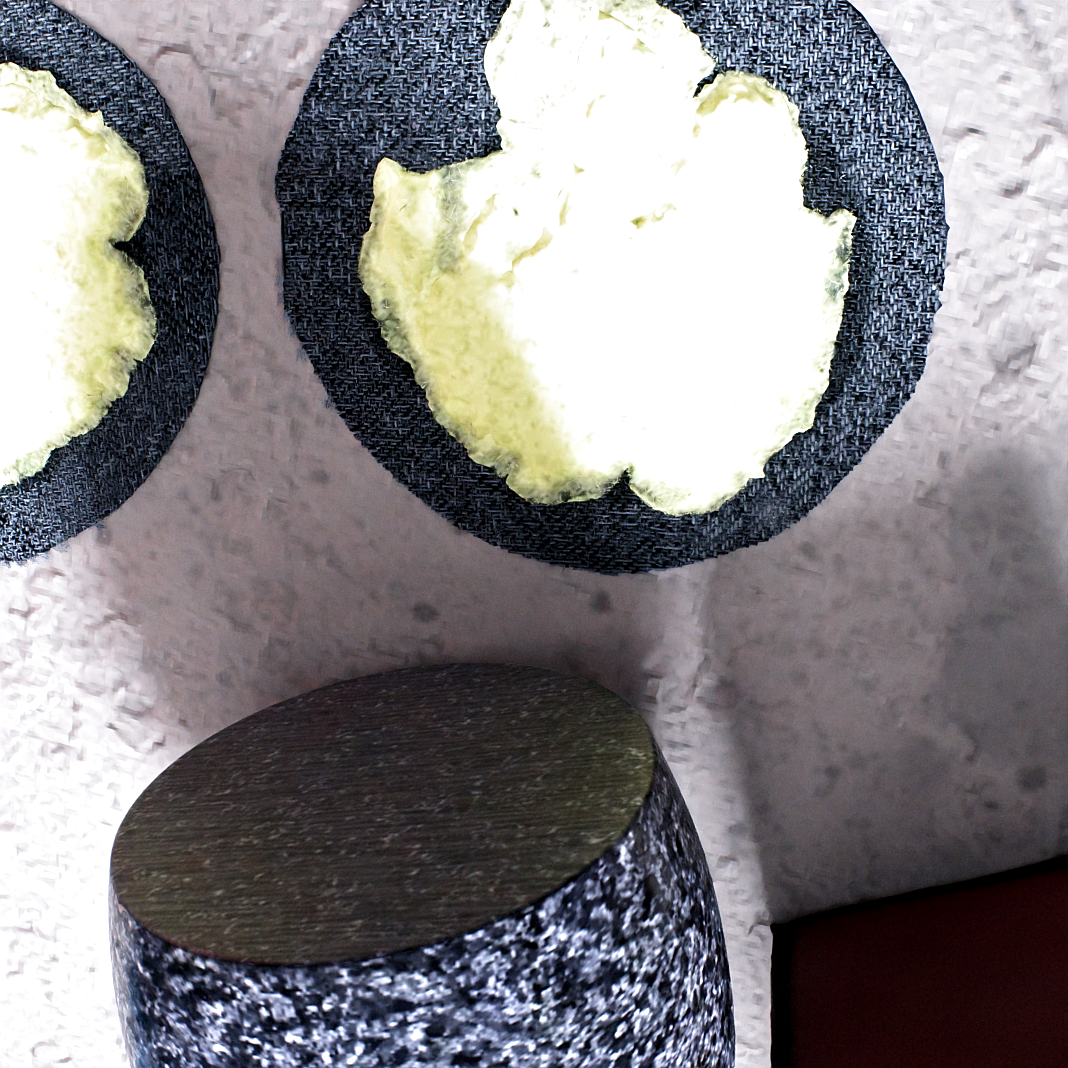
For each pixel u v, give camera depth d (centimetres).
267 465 16.3
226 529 16.6
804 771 16.8
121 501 16.6
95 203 15.3
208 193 15.3
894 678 16.2
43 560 17.1
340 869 12.4
